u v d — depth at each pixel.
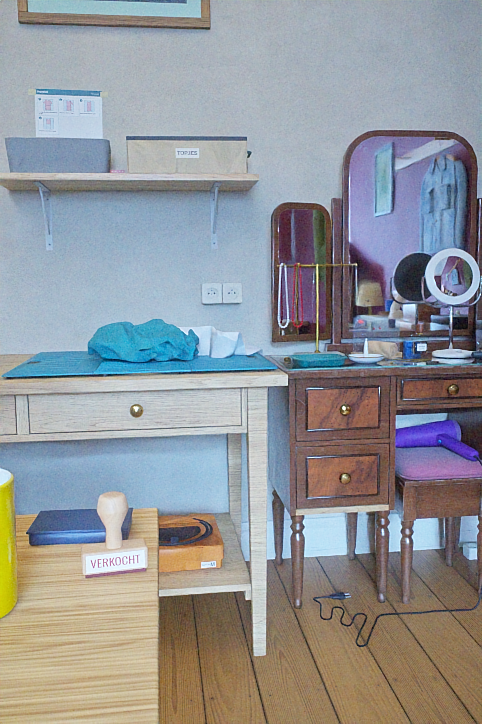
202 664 1.799
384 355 2.074
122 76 2.224
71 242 2.267
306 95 2.303
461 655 1.825
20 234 2.244
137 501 2.399
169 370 1.728
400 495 2.082
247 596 1.831
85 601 0.508
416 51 2.330
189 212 2.302
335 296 2.320
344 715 1.581
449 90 2.360
